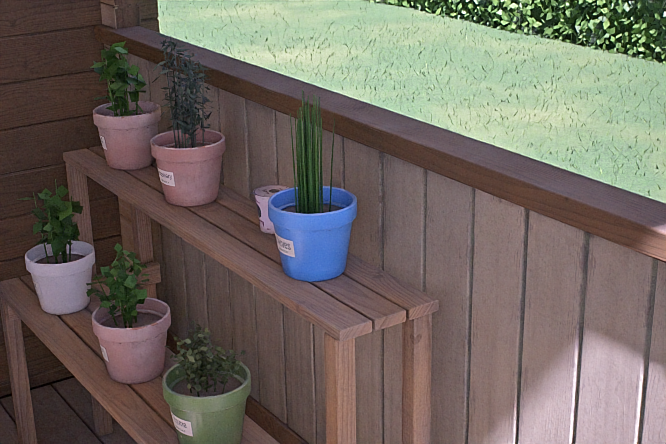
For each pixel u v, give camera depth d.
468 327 1.796
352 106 1.968
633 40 6.865
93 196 2.949
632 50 6.881
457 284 1.792
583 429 1.607
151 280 2.684
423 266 1.868
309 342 2.262
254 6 8.980
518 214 1.628
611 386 1.538
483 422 1.812
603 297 1.514
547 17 7.492
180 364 1.798
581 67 6.584
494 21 8.045
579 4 7.190
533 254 1.619
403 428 1.826
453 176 1.683
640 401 1.500
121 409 1.982
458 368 1.839
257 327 2.454
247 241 1.985
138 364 2.048
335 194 1.866
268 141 2.228
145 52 2.567
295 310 1.739
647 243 1.379
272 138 2.212
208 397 1.763
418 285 1.887
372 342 2.053
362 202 1.980
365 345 2.077
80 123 2.869
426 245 1.842
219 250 1.947
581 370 1.584
